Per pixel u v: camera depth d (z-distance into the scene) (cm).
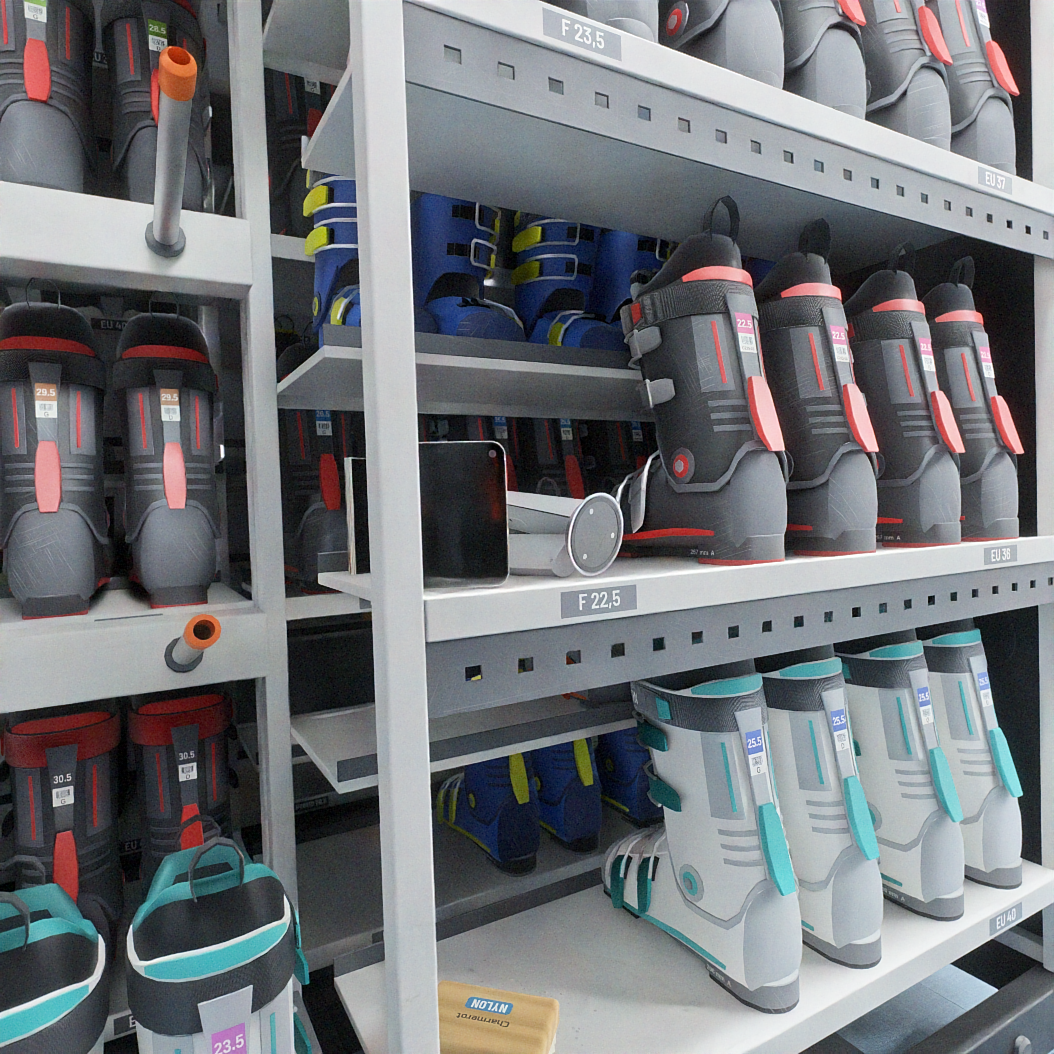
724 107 64.9
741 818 73.4
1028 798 102.4
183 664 82.2
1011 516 92.4
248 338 93.2
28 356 90.9
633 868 86.3
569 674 57.1
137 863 139.0
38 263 77.5
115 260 80.2
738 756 74.5
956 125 91.7
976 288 105.7
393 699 49.5
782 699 81.6
